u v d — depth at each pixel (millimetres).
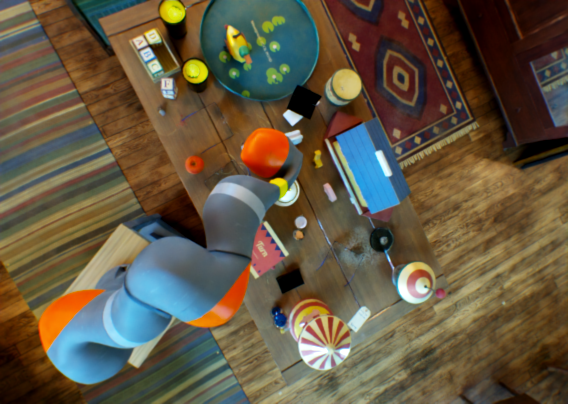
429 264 1343
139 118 1842
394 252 1314
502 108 2158
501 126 2290
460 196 2231
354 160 1115
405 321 2159
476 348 2261
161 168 1866
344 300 1275
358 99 1281
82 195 1785
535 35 1760
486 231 2271
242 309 1957
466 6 2064
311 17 1227
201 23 1148
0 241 1712
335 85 1172
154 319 667
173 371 1880
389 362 2139
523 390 2336
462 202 2235
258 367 1977
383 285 1305
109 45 1562
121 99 1824
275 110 1219
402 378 2157
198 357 1905
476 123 2249
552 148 2097
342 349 1052
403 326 2156
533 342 2350
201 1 1169
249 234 697
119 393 1826
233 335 1948
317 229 1253
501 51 1993
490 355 2283
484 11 1974
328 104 1258
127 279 605
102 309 703
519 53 1881
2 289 1719
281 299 1227
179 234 1752
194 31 1163
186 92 1159
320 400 2052
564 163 2392
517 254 2320
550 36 1697
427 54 2173
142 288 582
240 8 1189
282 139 823
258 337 1976
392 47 2126
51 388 1765
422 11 2165
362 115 1285
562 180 2389
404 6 2140
